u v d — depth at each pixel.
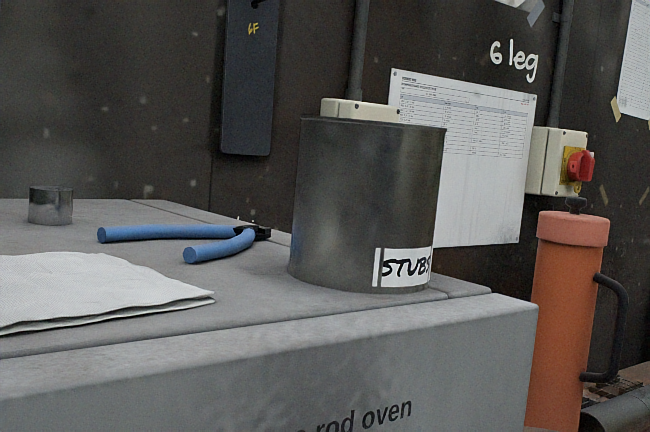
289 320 0.397
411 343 0.407
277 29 0.998
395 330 0.396
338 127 0.459
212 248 0.520
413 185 0.465
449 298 0.492
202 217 0.747
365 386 0.386
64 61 0.811
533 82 1.424
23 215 0.649
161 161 0.910
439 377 0.429
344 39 1.082
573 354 0.977
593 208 1.658
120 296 0.373
